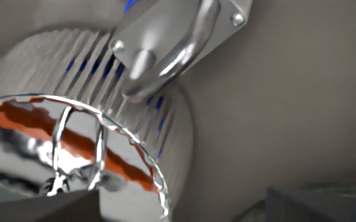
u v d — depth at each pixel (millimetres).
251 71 348
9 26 357
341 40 337
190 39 277
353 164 359
